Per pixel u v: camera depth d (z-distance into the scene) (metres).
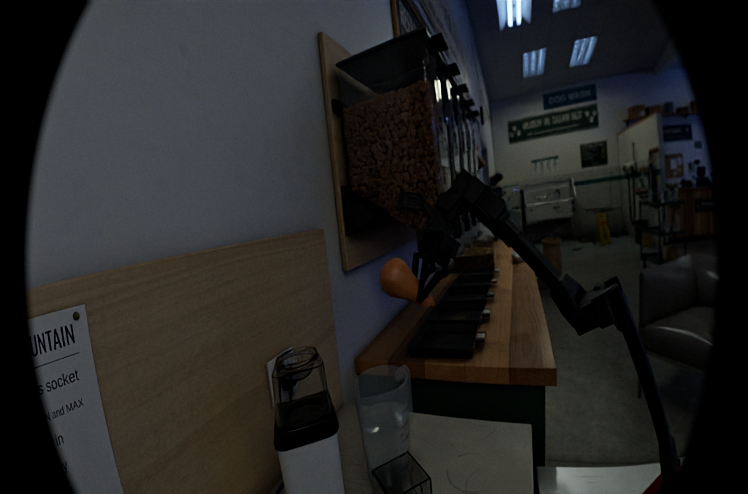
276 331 0.690
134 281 0.424
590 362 2.531
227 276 0.580
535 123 8.894
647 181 6.192
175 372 0.474
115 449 0.378
